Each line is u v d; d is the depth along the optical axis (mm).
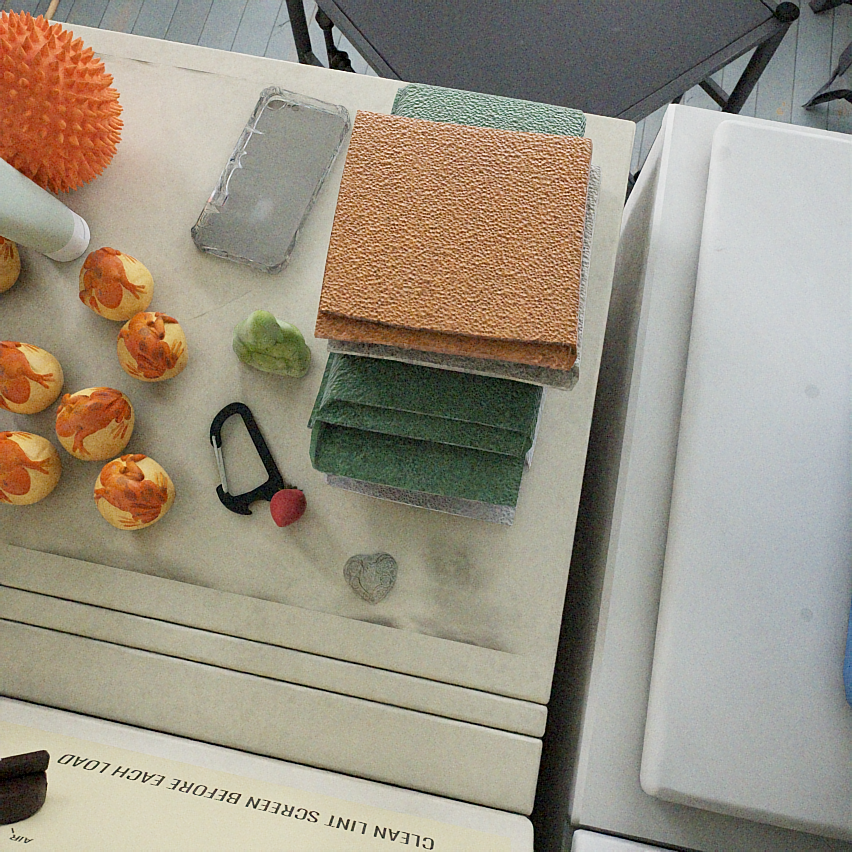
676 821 435
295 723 450
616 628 467
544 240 427
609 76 938
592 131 574
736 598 447
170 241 545
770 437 476
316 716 451
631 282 596
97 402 463
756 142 541
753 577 450
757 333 497
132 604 470
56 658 461
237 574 476
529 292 418
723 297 505
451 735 448
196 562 478
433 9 968
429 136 447
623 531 484
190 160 566
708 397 484
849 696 421
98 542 482
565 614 594
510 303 416
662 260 542
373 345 431
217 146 569
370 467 438
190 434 503
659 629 450
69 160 499
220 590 473
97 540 482
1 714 436
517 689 456
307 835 379
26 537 482
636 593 473
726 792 416
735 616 444
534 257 424
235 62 592
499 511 468
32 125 470
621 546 482
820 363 491
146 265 540
